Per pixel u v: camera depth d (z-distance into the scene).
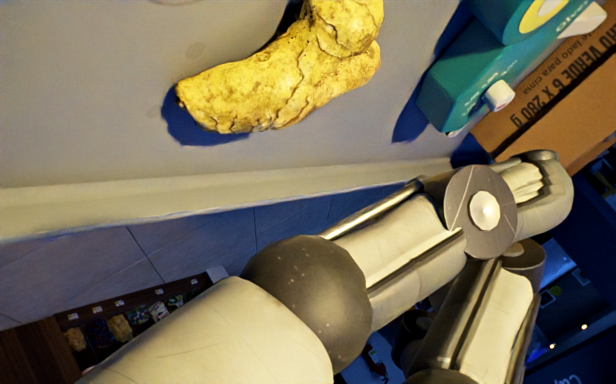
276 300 0.062
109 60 0.213
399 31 0.336
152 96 0.247
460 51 0.391
